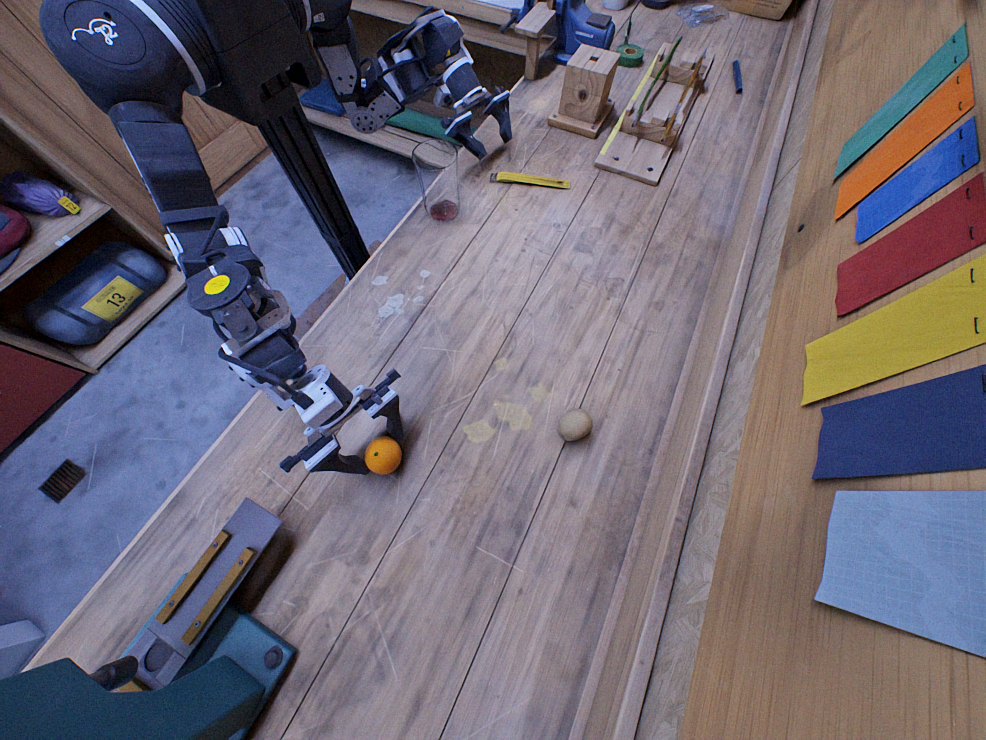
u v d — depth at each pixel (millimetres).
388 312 581
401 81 648
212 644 383
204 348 1561
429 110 2023
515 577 422
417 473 473
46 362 1335
